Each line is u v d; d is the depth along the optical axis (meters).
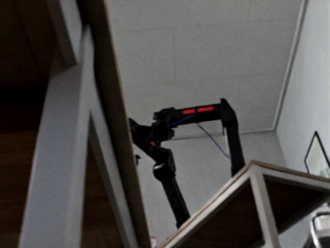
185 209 1.599
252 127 4.075
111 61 0.774
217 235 1.370
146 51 3.230
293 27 3.120
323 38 2.701
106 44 0.741
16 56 0.749
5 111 0.798
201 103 3.750
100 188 0.916
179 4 2.906
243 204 1.206
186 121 1.546
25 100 0.815
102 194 0.937
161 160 1.673
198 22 3.039
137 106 3.730
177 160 3.940
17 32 0.706
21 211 0.981
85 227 1.066
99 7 0.679
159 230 3.463
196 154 3.973
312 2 2.825
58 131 0.538
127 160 1.034
